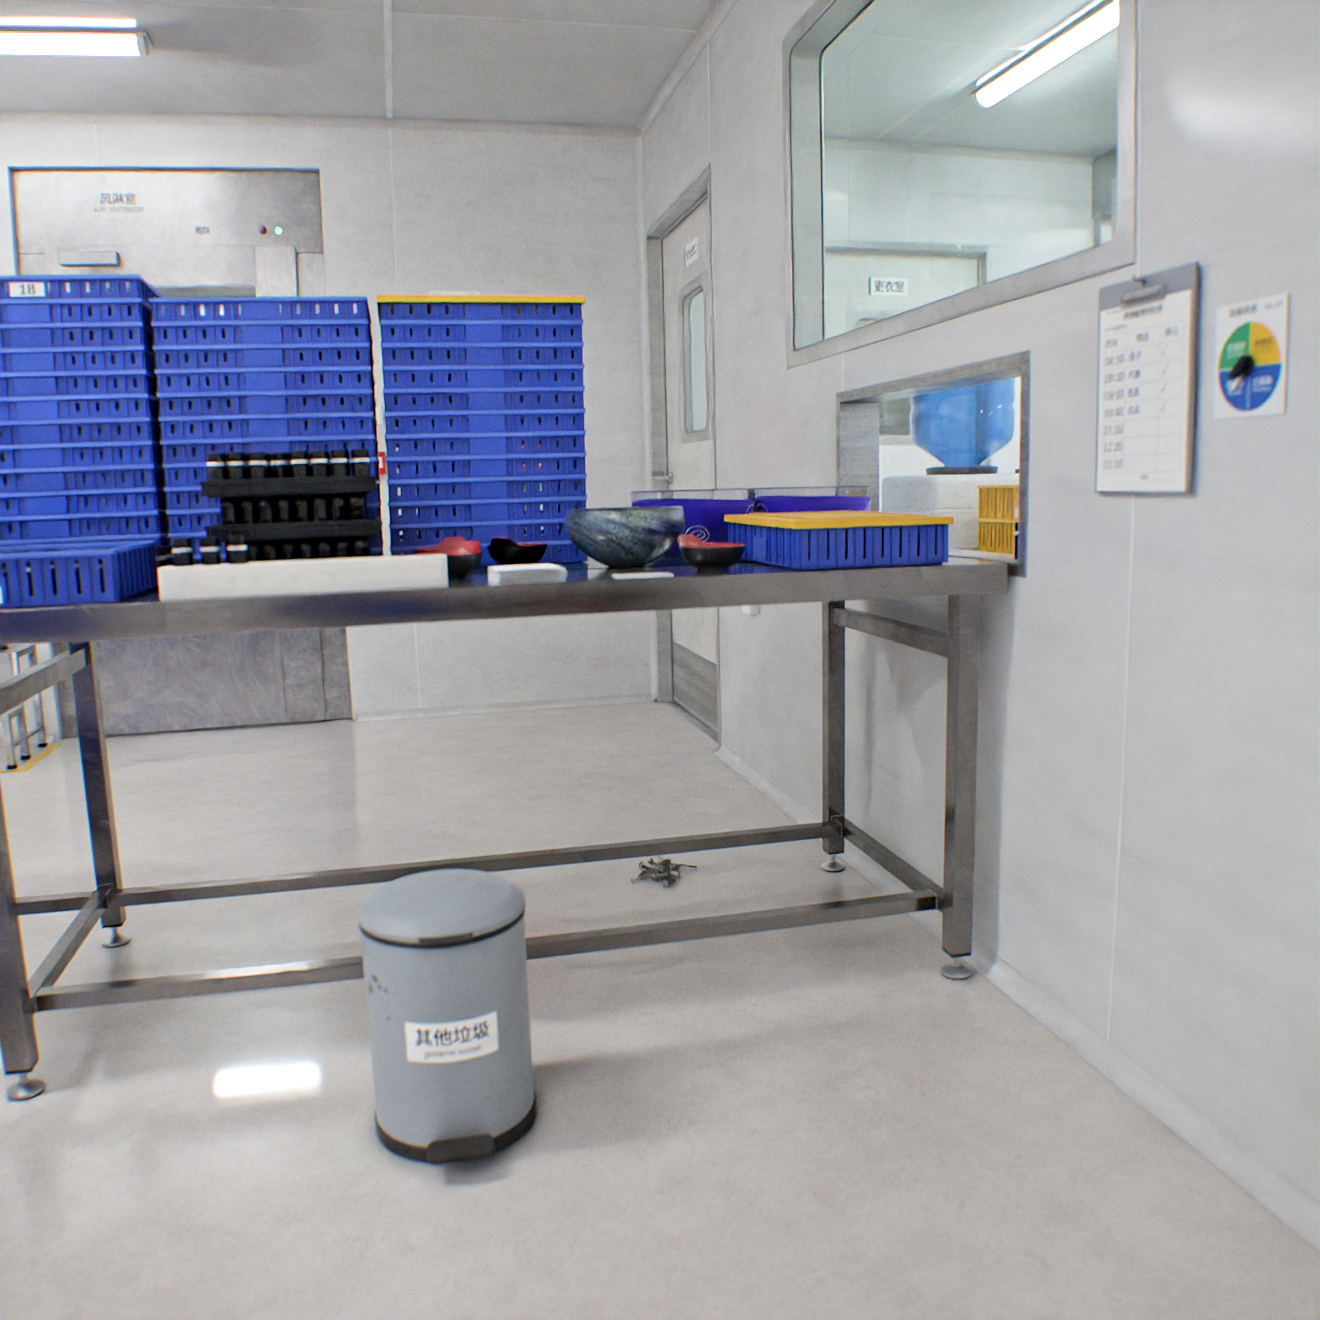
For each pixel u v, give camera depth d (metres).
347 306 2.090
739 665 3.752
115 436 2.028
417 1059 1.559
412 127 4.459
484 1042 1.576
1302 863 1.379
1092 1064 1.800
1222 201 1.439
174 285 4.339
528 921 2.491
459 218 4.558
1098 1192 1.469
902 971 2.182
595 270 4.719
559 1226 1.439
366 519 2.072
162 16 3.338
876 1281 1.318
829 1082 1.781
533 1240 1.412
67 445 2.005
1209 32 1.431
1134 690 1.699
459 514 2.202
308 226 4.465
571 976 2.202
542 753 4.079
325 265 4.463
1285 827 1.406
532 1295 1.310
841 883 2.677
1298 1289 1.260
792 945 2.324
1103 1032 1.822
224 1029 1.999
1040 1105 1.688
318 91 4.072
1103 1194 1.464
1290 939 1.404
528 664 4.897
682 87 3.997
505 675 4.880
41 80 3.792
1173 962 1.638
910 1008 2.026
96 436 2.020
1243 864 1.484
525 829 3.171
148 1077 1.829
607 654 4.975
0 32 3.338
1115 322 1.662
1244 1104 1.498
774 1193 1.498
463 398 2.171
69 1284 1.324
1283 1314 1.222
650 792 3.524
